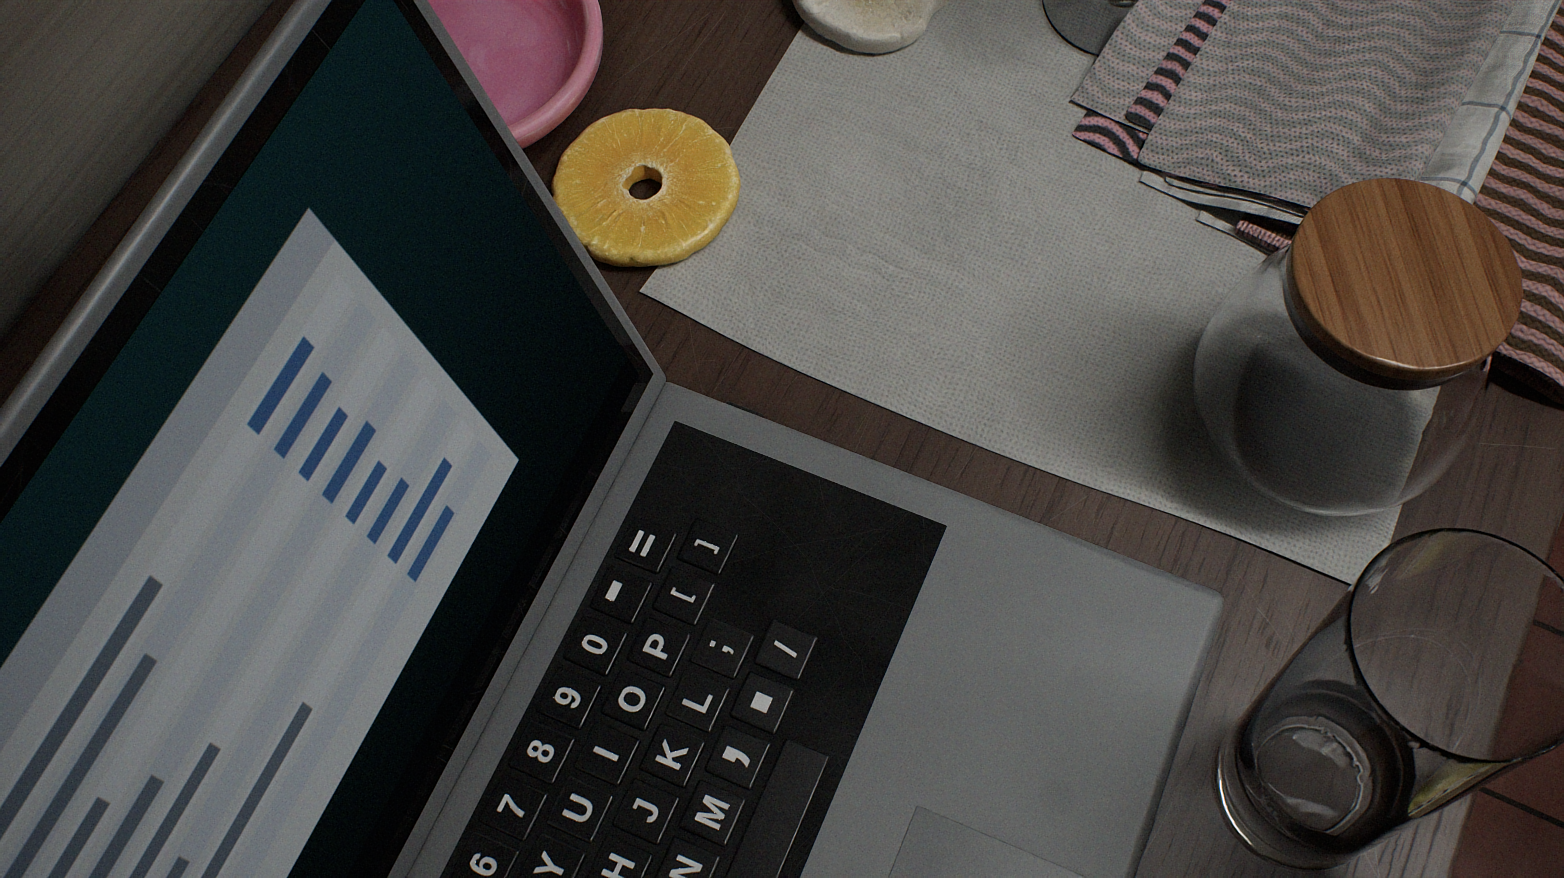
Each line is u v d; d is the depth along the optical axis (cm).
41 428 35.8
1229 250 63.2
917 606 55.3
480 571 51.4
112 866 40.3
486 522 51.1
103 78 62.7
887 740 53.2
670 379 61.2
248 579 42.4
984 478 59.2
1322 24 66.4
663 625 55.0
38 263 63.6
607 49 68.3
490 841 51.8
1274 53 66.0
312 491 43.8
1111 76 66.6
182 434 39.4
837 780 52.7
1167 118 65.2
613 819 52.2
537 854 51.6
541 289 51.1
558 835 52.0
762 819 52.0
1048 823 51.9
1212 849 53.1
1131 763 52.8
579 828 52.0
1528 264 60.3
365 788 48.5
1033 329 61.8
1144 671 54.1
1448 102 61.7
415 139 44.5
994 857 51.5
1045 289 62.6
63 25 59.5
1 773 36.7
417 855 51.8
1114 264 63.1
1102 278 62.8
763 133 66.1
